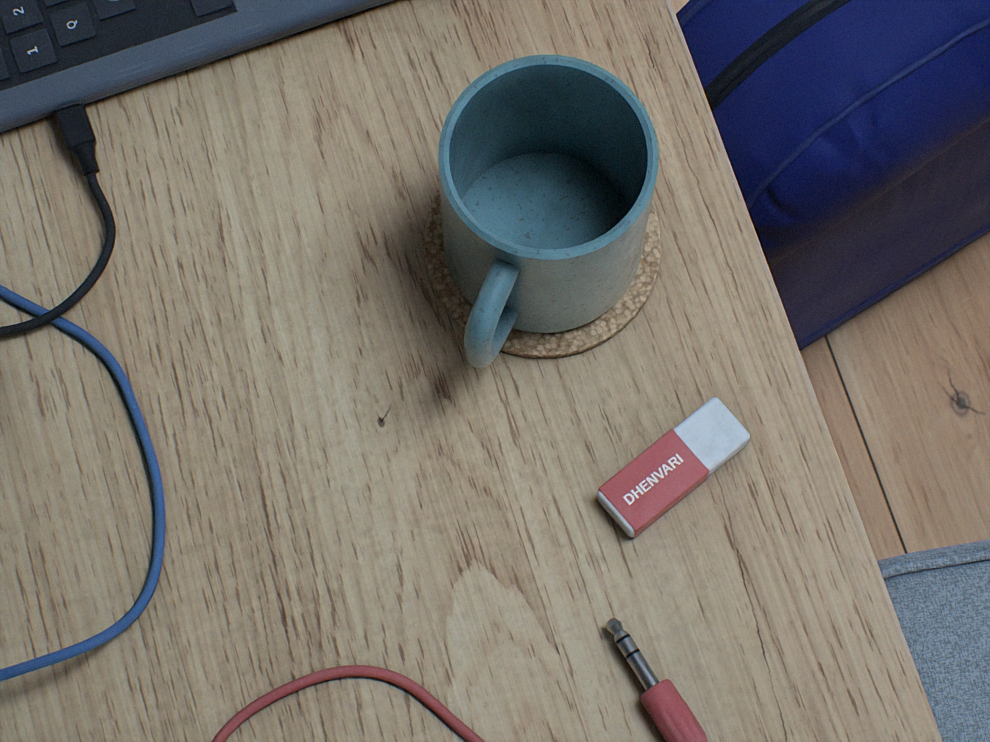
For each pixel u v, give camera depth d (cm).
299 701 107.0
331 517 109.4
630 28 116.3
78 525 109.1
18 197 113.5
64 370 111.2
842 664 107.7
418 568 108.7
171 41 114.2
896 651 107.9
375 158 114.3
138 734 106.5
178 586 108.4
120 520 109.2
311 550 108.9
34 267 112.5
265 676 107.3
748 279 112.8
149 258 112.7
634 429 110.7
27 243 112.9
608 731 106.8
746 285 112.7
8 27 114.1
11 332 111.0
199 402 110.8
